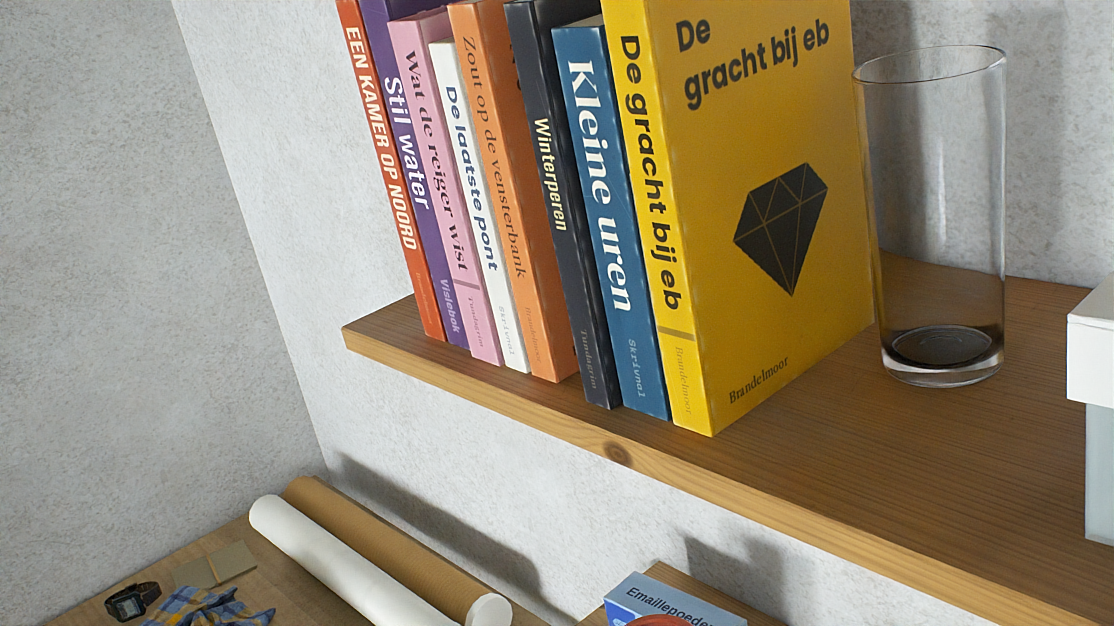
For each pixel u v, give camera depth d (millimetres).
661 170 432
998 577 360
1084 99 507
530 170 523
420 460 1309
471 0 499
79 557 1372
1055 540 371
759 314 486
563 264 502
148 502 1420
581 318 509
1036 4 505
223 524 1499
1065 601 344
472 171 538
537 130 475
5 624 1326
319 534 1315
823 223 507
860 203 525
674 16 414
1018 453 423
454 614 1140
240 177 1382
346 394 1410
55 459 1328
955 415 458
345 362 1366
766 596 870
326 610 1256
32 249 1264
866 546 397
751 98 454
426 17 523
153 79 1320
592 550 1065
